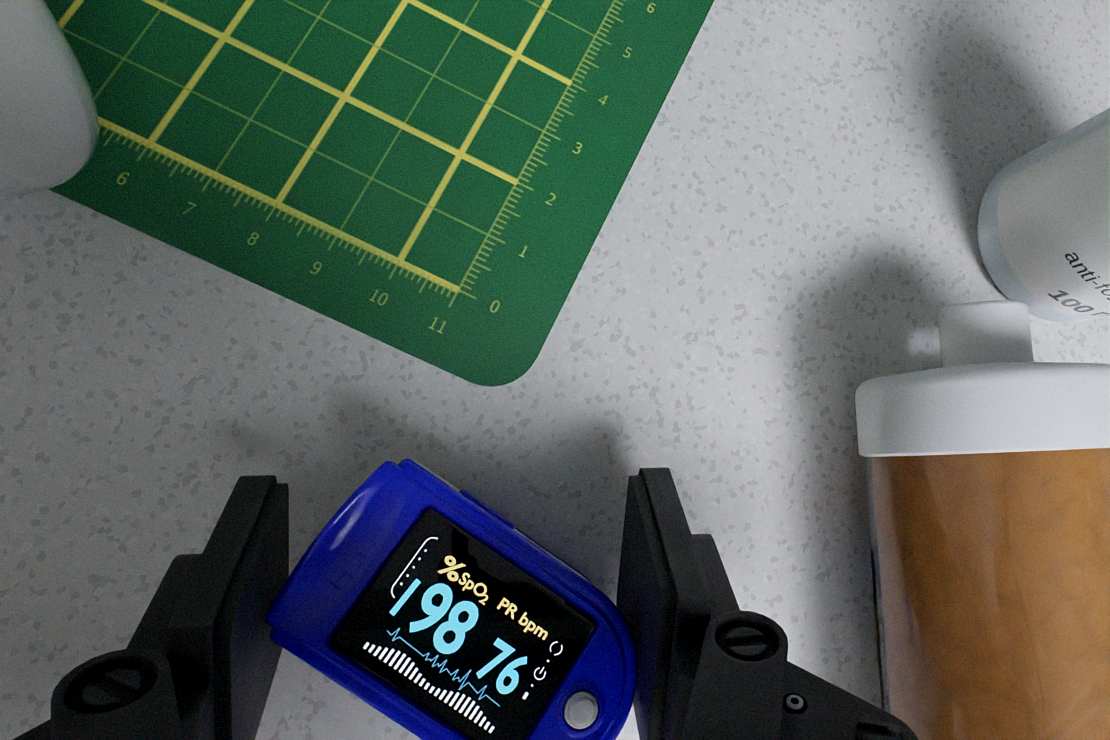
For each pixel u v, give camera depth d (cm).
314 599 14.3
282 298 18.0
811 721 12.7
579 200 19.8
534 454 18.6
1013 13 24.3
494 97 19.8
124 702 11.2
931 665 16.1
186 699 11.8
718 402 19.8
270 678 15.0
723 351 20.1
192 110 18.1
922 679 16.2
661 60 21.0
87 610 16.1
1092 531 15.8
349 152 18.7
